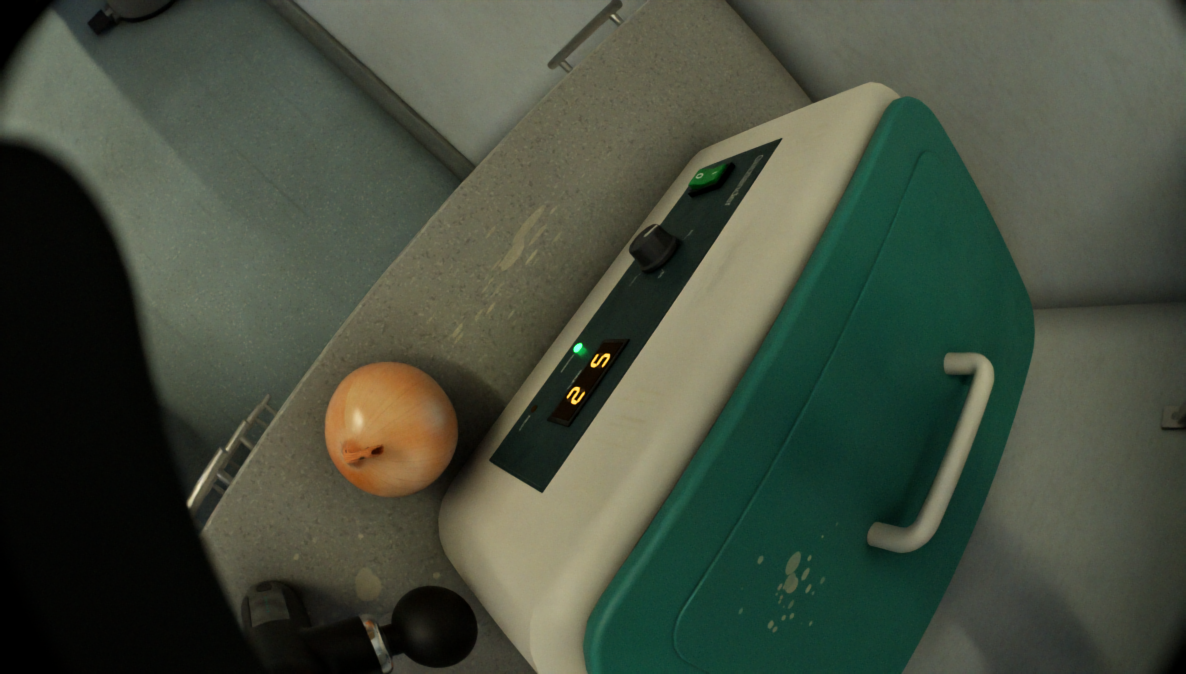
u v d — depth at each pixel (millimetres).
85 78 832
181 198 981
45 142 790
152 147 941
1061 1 304
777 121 383
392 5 850
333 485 348
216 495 1002
